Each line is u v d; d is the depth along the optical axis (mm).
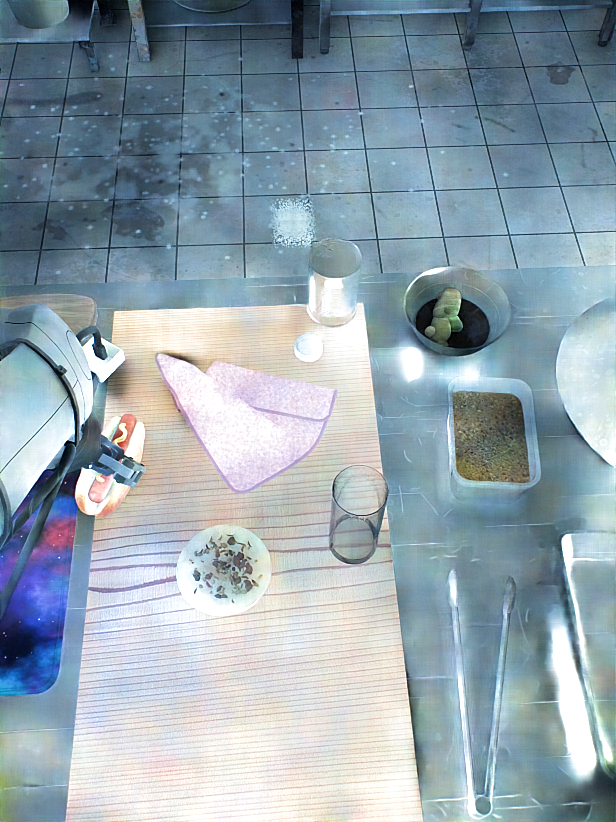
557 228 2435
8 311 624
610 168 2576
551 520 1035
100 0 2867
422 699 916
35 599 970
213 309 1208
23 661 931
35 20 2667
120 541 1010
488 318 1189
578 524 1032
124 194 2491
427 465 1075
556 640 953
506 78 2812
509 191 2517
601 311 1197
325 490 1051
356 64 2845
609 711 911
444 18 2994
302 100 2738
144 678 922
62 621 956
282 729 895
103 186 2509
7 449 516
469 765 856
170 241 2390
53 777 870
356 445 1087
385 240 2402
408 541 1017
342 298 1140
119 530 1018
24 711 905
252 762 877
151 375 1144
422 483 1061
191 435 1092
